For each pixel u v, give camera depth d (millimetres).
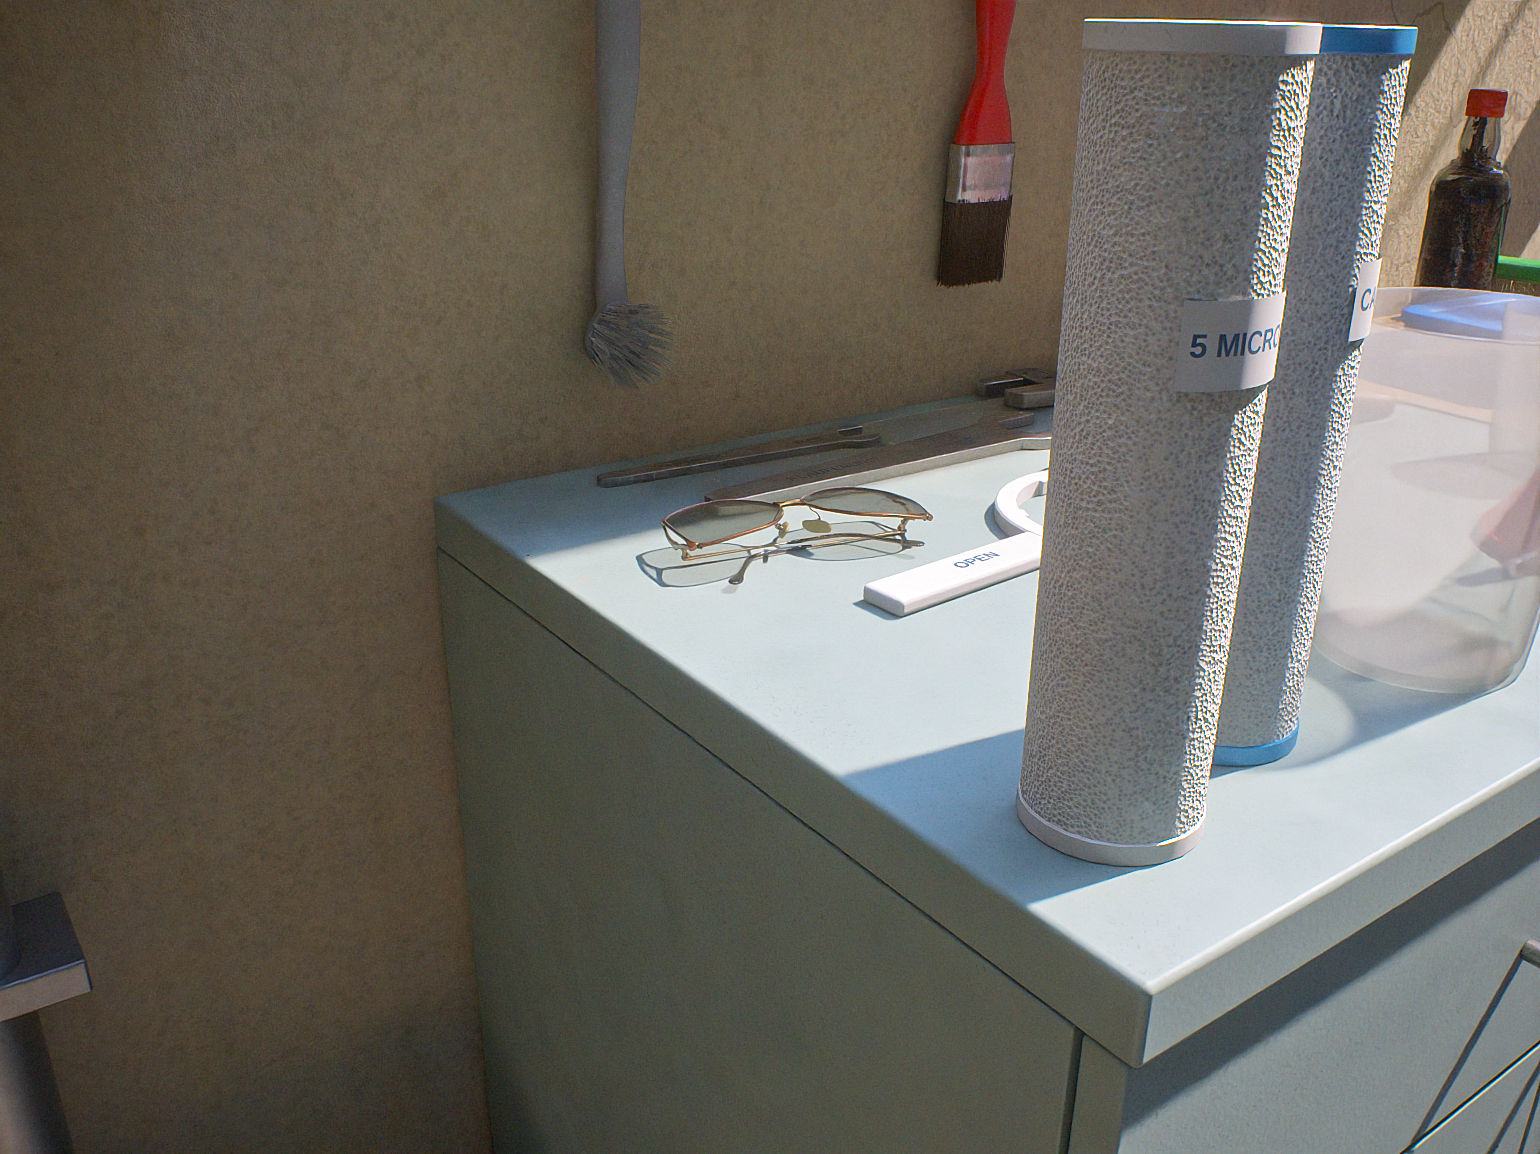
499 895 803
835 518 724
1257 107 343
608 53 711
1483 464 828
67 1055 742
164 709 714
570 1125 789
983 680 548
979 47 869
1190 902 410
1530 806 498
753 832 535
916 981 464
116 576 678
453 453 765
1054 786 430
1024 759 448
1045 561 417
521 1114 862
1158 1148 416
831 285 883
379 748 797
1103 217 365
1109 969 384
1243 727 480
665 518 670
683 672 555
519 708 711
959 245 913
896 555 675
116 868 725
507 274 750
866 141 863
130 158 622
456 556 739
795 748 497
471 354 752
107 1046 754
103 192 620
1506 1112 614
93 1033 747
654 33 755
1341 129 403
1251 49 336
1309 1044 458
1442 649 579
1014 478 791
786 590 632
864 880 477
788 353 880
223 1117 813
